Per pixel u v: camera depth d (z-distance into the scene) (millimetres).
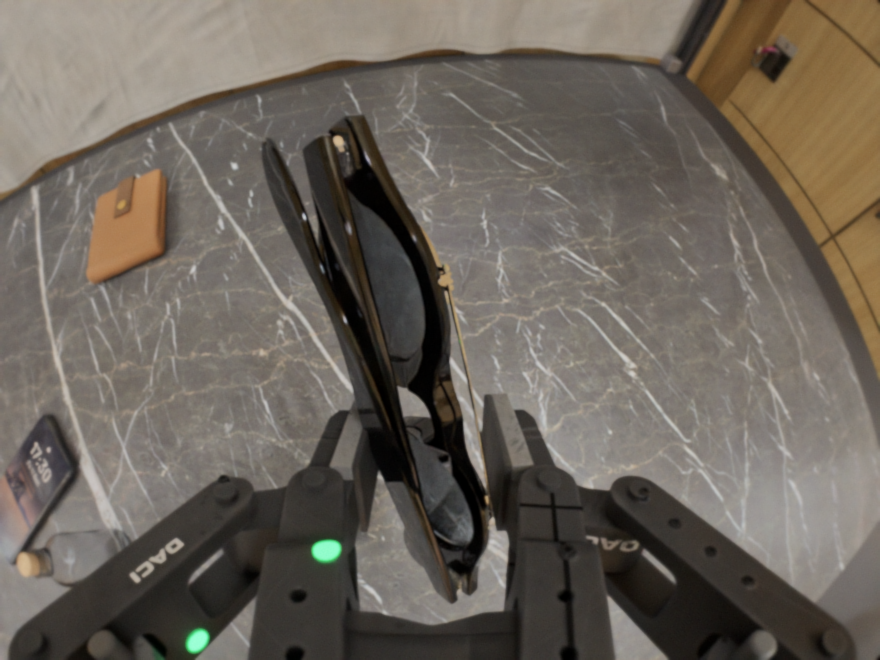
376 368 82
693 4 407
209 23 325
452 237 333
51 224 332
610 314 311
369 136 70
